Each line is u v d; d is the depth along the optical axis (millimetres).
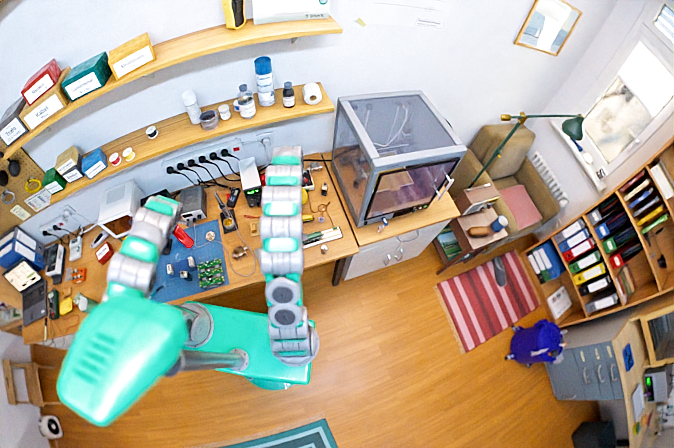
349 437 1519
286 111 959
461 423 1605
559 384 1602
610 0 680
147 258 459
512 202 1934
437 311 1962
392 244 1537
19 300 848
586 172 1602
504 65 1242
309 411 1572
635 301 1123
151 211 532
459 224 1627
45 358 1258
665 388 736
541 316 2023
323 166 1459
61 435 964
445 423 1602
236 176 1374
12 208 656
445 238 2033
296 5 645
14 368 873
